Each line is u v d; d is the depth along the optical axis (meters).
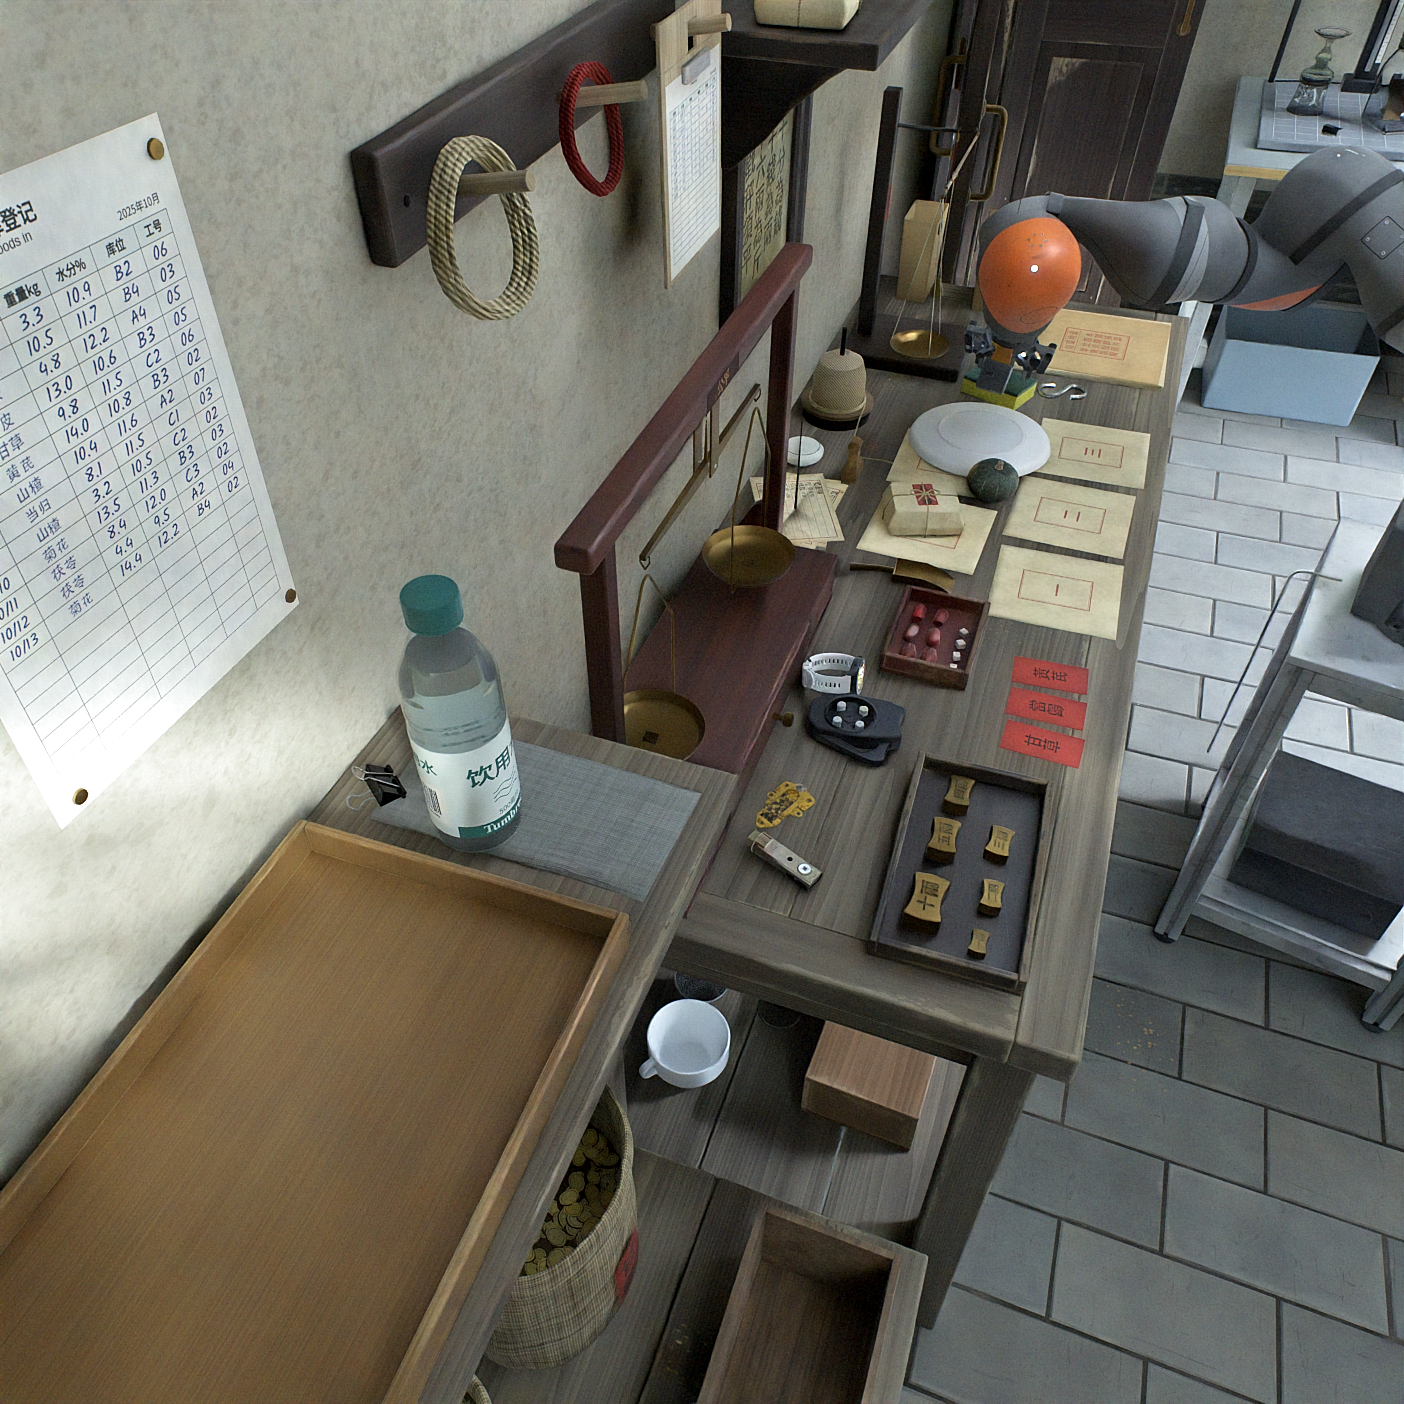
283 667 0.765
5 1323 0.587
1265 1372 1.620
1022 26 3.225
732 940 1.157
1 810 0.577
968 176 2.252
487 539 0.999
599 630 0.956
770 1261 1.265
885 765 1.331
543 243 0.965
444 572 0.941
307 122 0.664
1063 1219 1.767
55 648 0.581
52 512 0.559
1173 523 3.083
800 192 1.597
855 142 1.910
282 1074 0.681
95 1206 0.627
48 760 0.595
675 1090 1.698
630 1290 1.258
